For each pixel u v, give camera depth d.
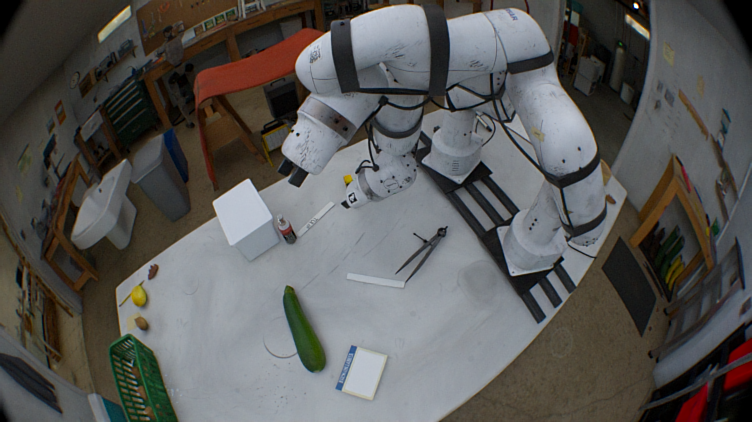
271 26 2.980
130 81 1.842
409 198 0.745
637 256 1.299
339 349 0.534
